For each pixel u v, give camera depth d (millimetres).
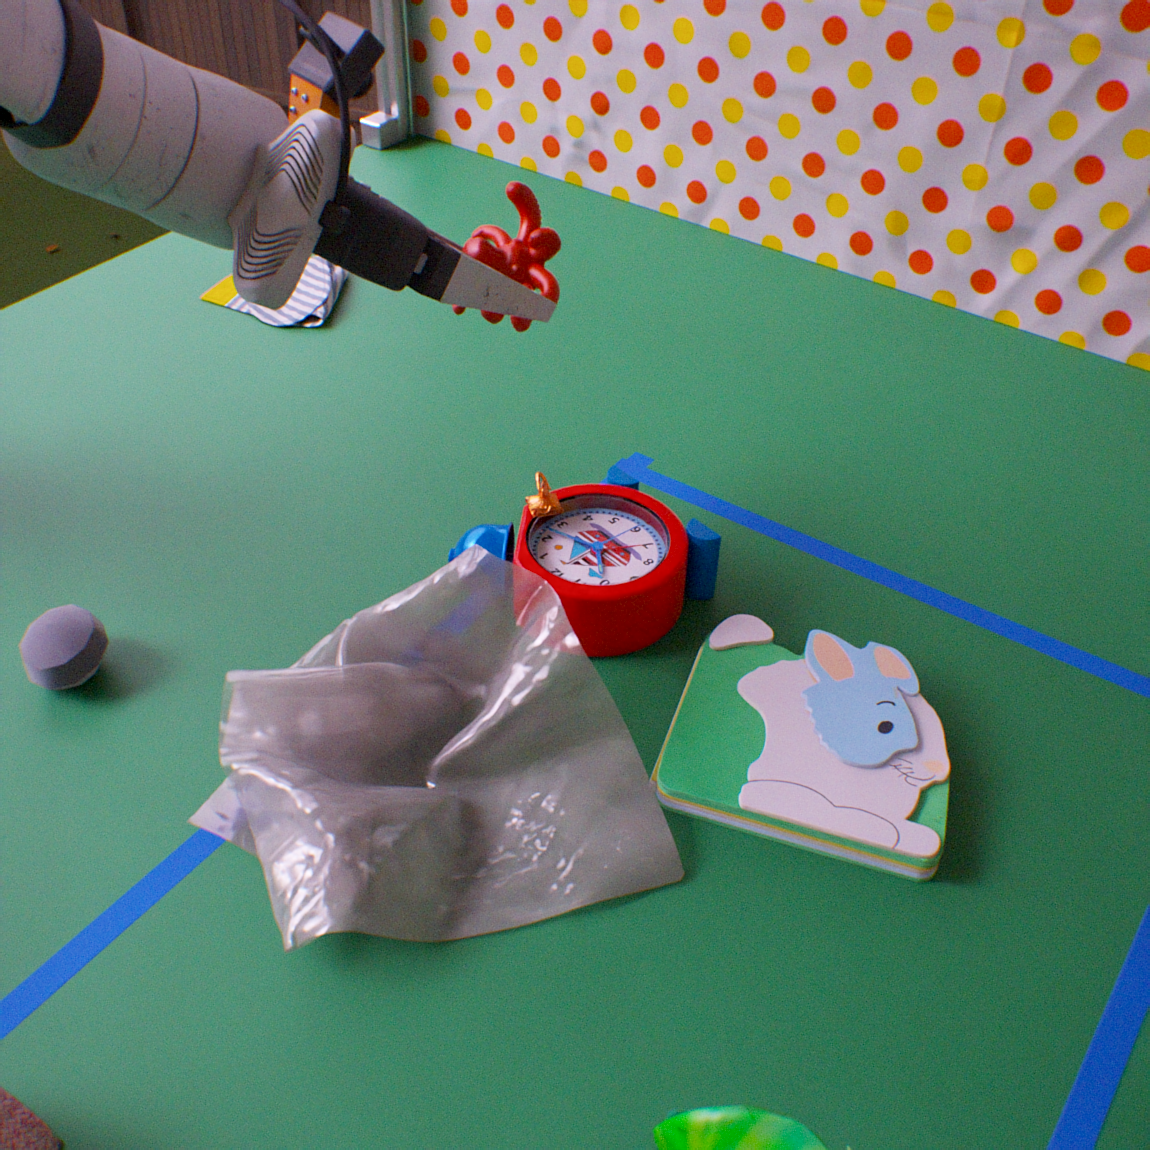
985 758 695
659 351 1013
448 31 1240
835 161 1071
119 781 668
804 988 586
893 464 903
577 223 1184
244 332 1019
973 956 601
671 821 657
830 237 1113
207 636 752
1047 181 976
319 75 596
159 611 768
